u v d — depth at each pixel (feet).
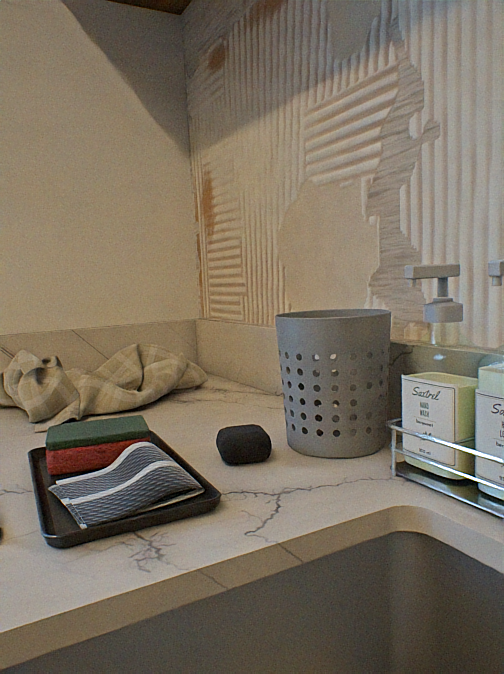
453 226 1.641
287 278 2.520
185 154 3.398
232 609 1.117
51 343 3.011
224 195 3.012
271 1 2.410
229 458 1.610
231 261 3.011
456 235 1.638
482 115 1.513
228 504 1.357
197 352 3.436
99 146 3.143
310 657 1.220
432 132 1.685
